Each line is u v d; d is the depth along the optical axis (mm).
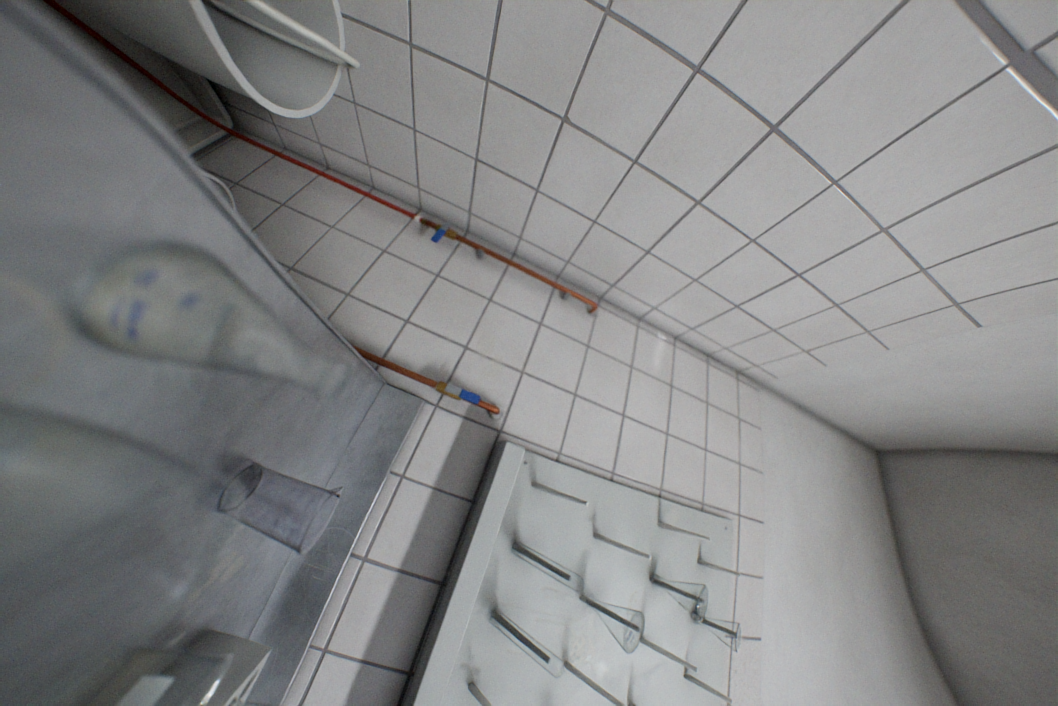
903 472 948
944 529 795
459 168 559
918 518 857
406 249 643
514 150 491
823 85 276
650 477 630
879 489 967
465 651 384
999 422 653
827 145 324
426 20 341
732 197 437
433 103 451
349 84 451
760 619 577
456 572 394
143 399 113
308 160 643
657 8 272
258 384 194
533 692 387
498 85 401
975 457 797
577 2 288
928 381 617
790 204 409
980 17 214
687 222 506
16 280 71
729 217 468
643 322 816
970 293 401
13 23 61
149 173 86
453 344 594
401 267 621
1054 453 696
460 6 319
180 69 471
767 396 907
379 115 496
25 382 79
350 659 342
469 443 528
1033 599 657
